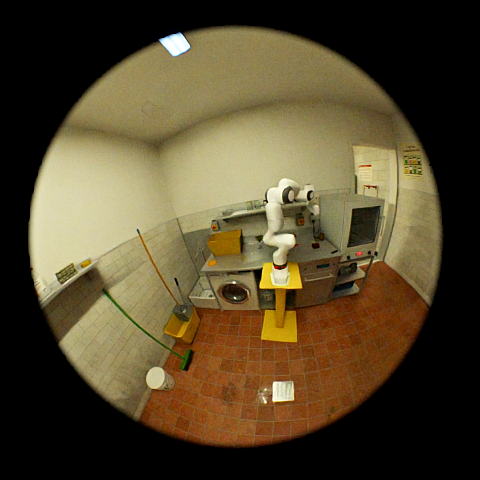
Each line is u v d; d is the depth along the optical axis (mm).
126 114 597
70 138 301
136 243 1106
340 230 1040
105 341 512
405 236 957
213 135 1302
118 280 832
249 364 959
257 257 1374
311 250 1227
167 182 1651
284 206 1310
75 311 377
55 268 308
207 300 1736
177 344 1267
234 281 1420
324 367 690
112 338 585
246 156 1364
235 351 1131
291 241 768
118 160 862
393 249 1242
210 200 1672
